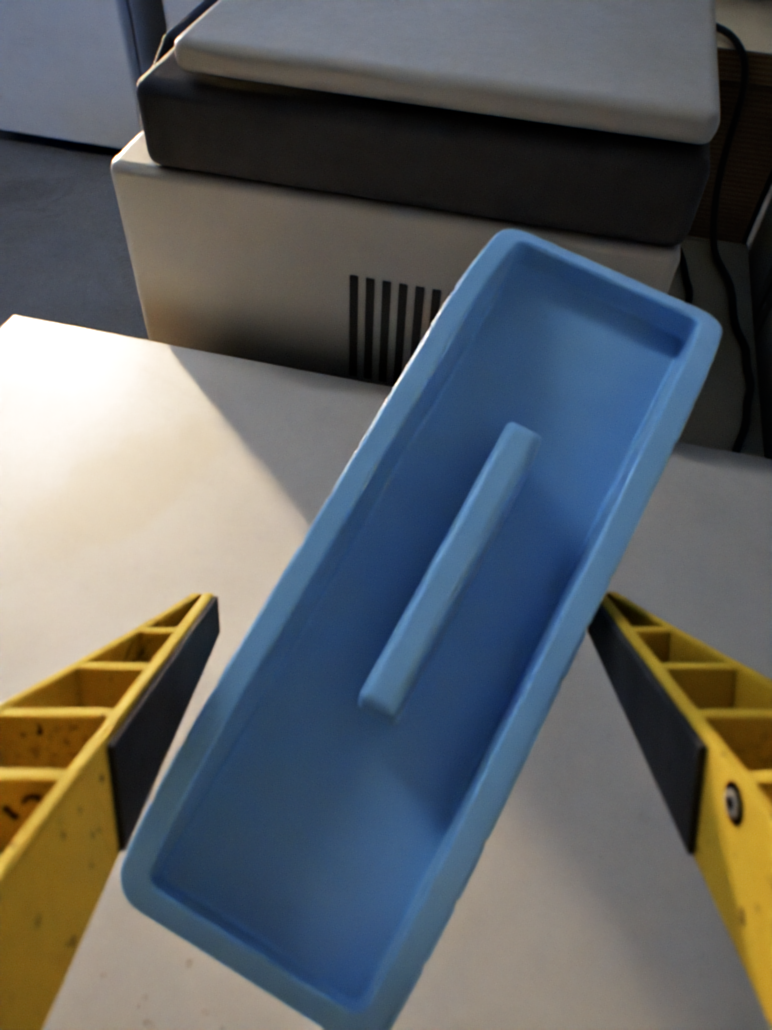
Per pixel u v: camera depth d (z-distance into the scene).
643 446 0.146
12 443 0.554
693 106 0.451
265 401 0.590
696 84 0.468
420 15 0.525
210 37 0.490
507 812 0.401
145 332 1.922
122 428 0.567
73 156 2.462
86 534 0.505
